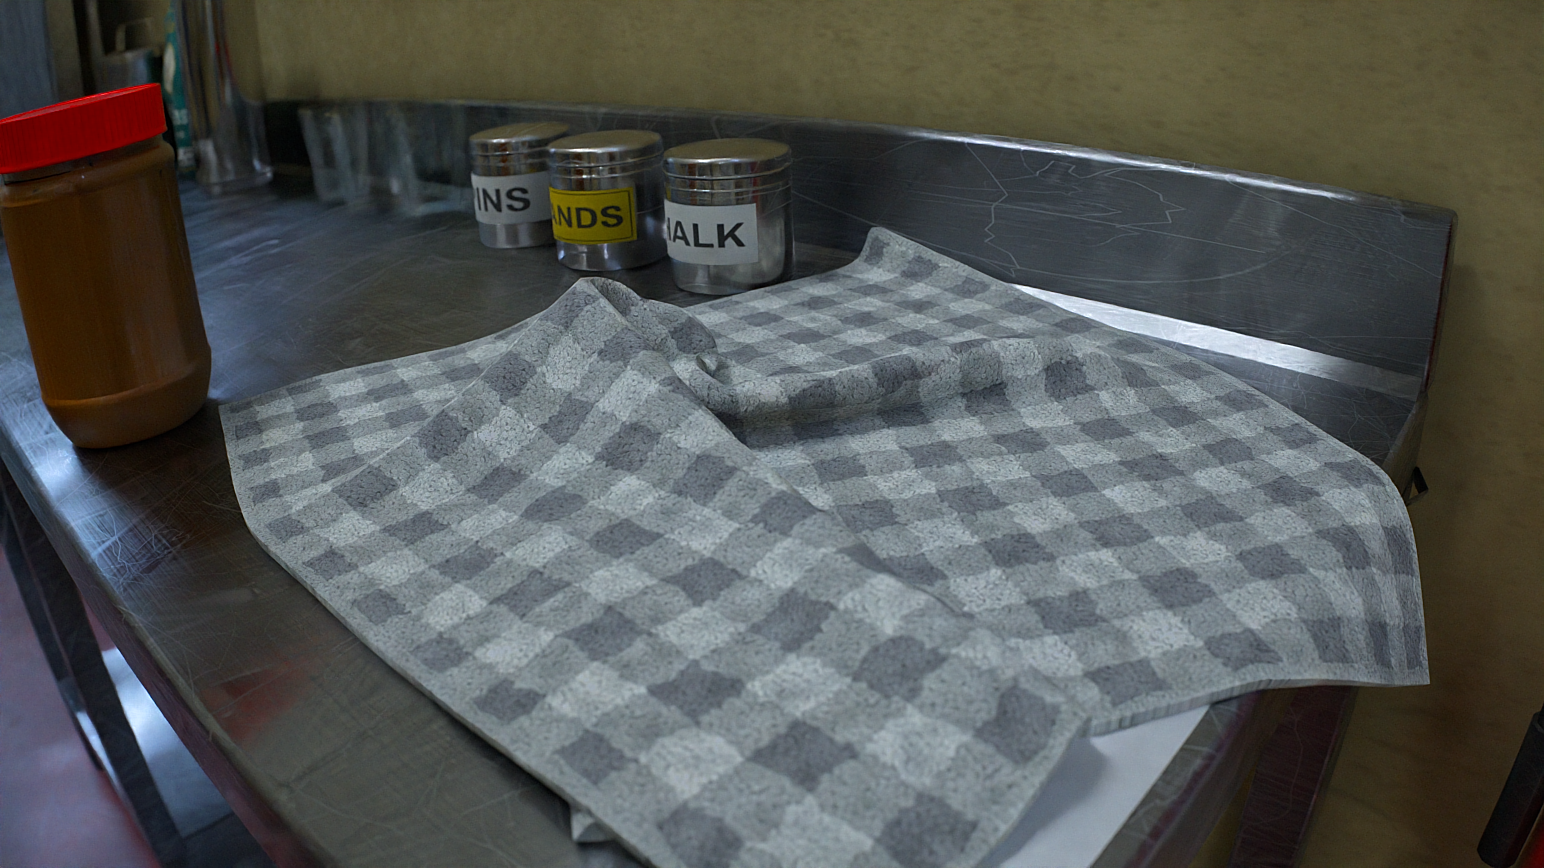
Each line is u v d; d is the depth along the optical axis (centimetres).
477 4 81.6
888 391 39.7
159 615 30.4
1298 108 43.4
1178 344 47.6
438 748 24.9
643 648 26.7
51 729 150.1
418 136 88.4
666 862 20.3
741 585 29.0
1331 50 41.4
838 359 46.5
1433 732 47.3
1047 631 27.6
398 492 36.1
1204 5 44.7
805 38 61.3
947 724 23.1
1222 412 39.6
